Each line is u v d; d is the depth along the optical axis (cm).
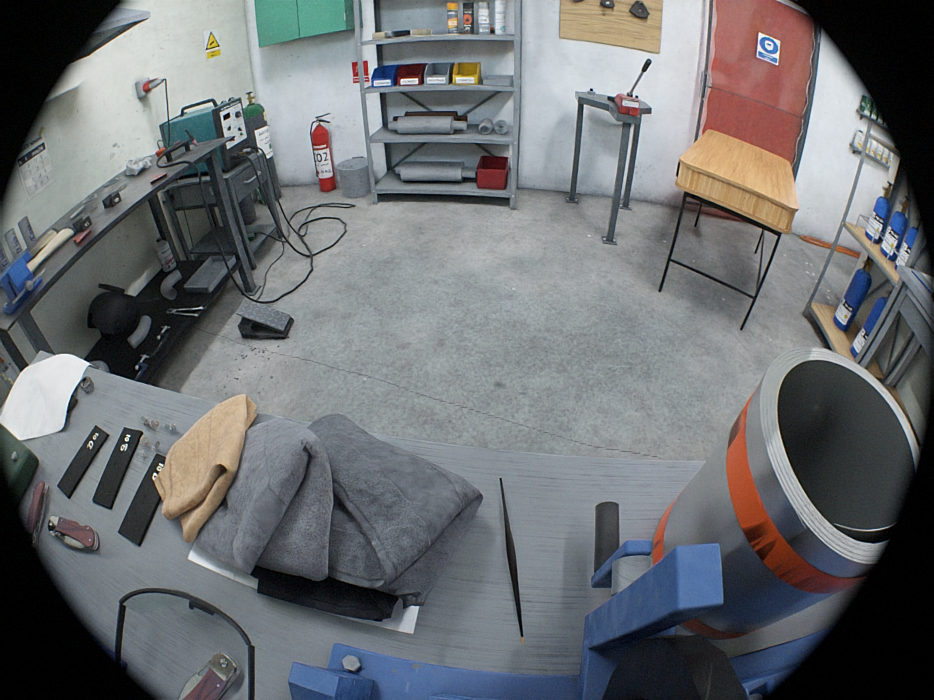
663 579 15.8
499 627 29.2
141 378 140.2
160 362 148.3
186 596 25.2
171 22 159.3
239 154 196.4
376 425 153.8
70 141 123.2
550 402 160.1
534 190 305.6
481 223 265.6
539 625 29.1
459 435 150.2
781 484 16.6
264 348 185.1
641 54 220.6
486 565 33.7
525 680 23.9
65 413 42.6
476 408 159.1
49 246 94.3
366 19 231.6
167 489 35.8
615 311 199.3
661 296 208.1
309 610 29.8
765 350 175.8
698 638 14.4
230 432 38.4
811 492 27.6
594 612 25.3
